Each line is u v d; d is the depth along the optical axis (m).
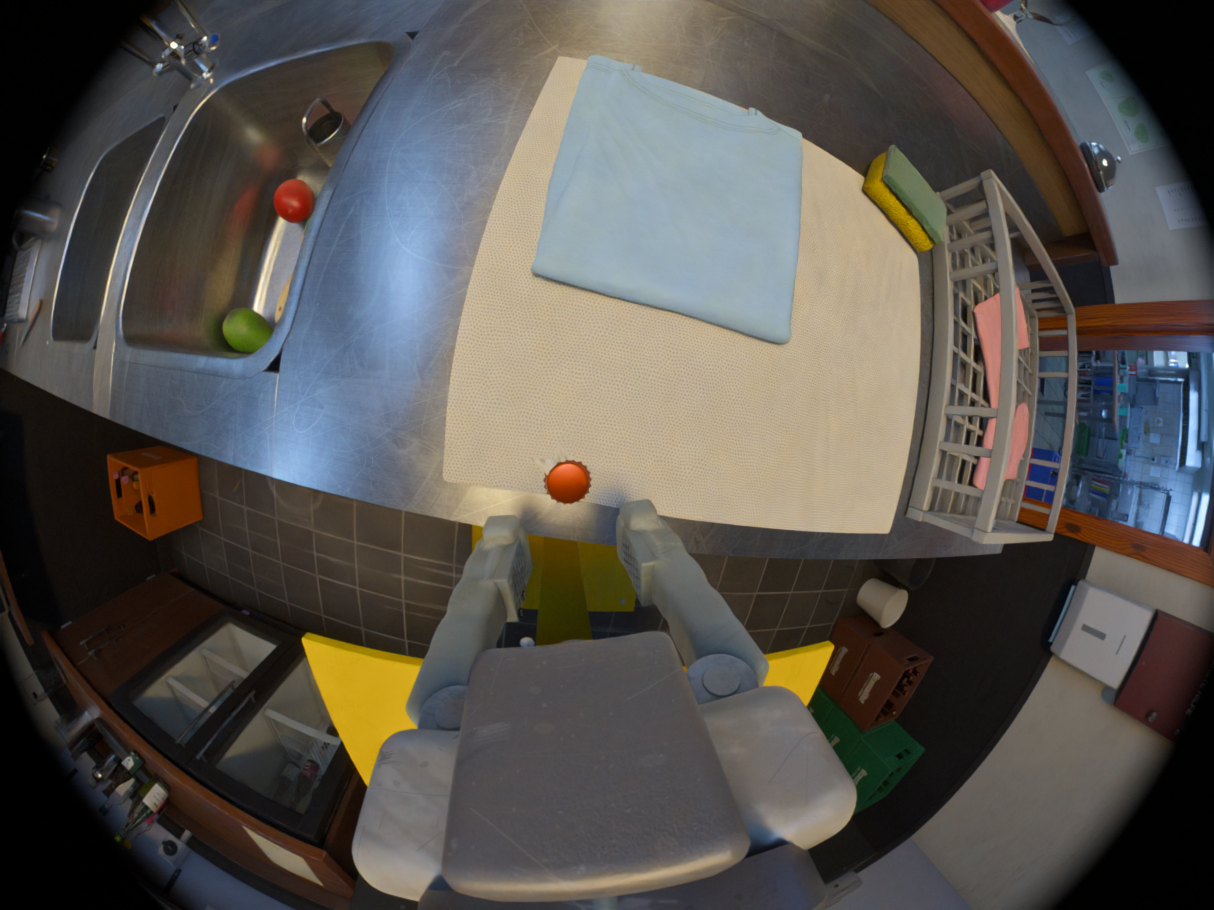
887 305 0.248
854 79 0.210
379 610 1.096
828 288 0.236
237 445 0.180
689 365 0.227
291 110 0.189
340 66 0.154
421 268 0.191
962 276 0.220
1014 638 0.678
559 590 0.711
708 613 0.094
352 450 0.200
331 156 0.210
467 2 0.143
